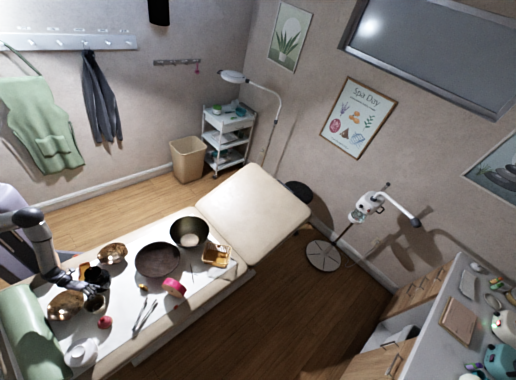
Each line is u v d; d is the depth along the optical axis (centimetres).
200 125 280.6
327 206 262.4
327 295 230.8
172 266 144.5
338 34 183.0
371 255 247.8
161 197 267.3
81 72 171.4
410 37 161.9
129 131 226.6
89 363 107.6
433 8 148.5
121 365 112.5
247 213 177.7
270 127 273.6
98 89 178.7
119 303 128.3
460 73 152.0
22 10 134.4
